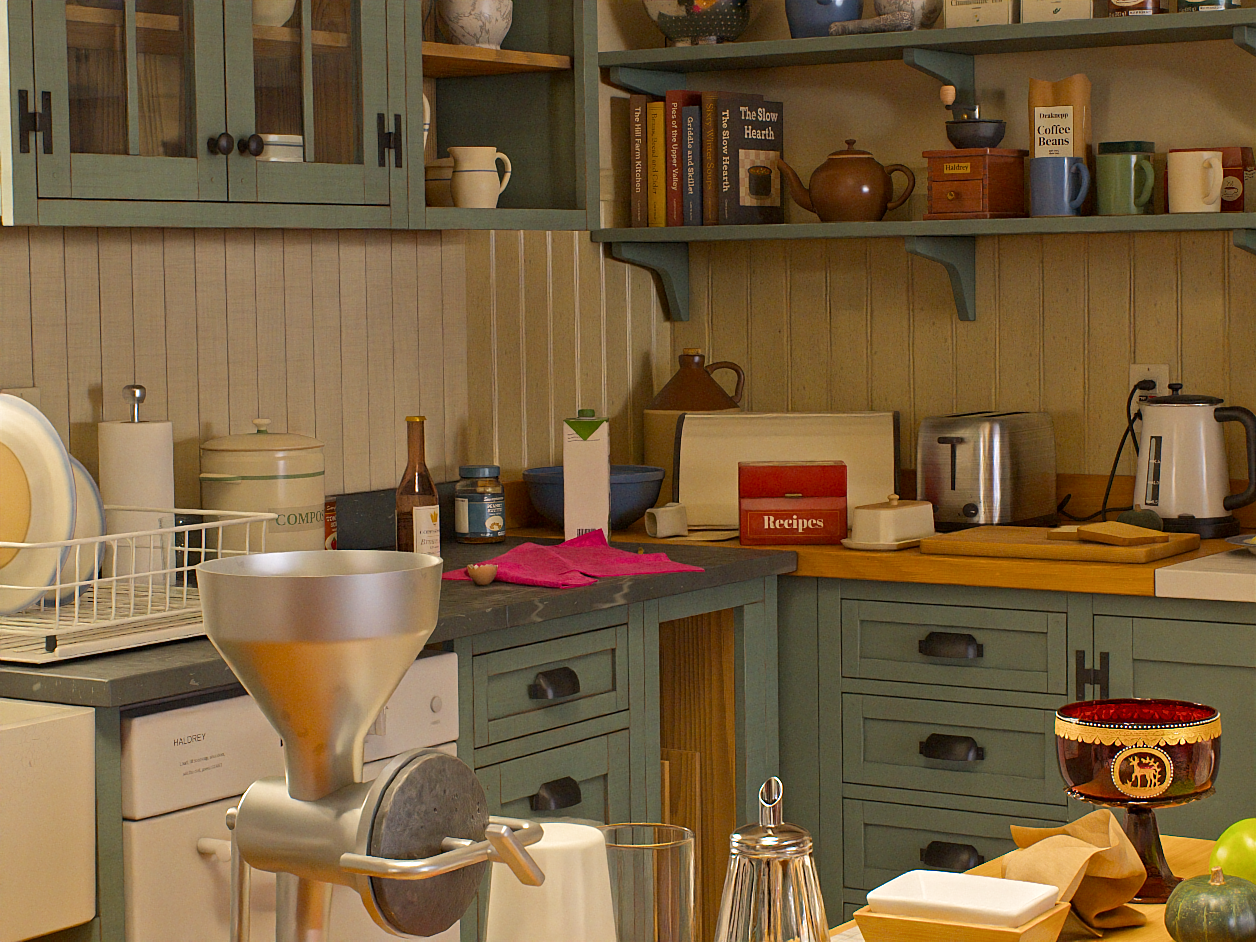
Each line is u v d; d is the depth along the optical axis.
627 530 4.536
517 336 4.631
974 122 4.503
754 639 4.141
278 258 4.094
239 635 1.401
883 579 4.098
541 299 4.687
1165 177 4.360
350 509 4.230
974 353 4.691
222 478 3.760
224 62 3.526
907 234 4.457
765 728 4.176
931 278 4.727
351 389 4.247
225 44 3.524
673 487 4.519
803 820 4.245
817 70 4.827
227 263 3.999
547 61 4.180
